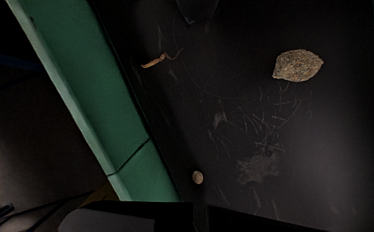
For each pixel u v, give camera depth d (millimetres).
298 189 217
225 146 203
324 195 219
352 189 215
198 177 194
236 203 225
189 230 66
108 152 105
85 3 164
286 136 197
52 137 1060
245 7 162
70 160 1102
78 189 1165
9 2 79
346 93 182
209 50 173
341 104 186
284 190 218
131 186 117
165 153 207
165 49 174
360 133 194
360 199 219
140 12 165
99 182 1145
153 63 174
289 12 162
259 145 201
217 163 209
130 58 177
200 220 235
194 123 196
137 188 125
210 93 186
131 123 165
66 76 92
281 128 195
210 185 219
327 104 186
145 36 171
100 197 745
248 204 225
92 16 170
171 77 182
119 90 166
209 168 212
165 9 164
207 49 173
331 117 190
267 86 182
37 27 84
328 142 198
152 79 183
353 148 200
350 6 160
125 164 121
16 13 80
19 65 658
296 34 167
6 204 1209
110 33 171
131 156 138
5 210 1174
